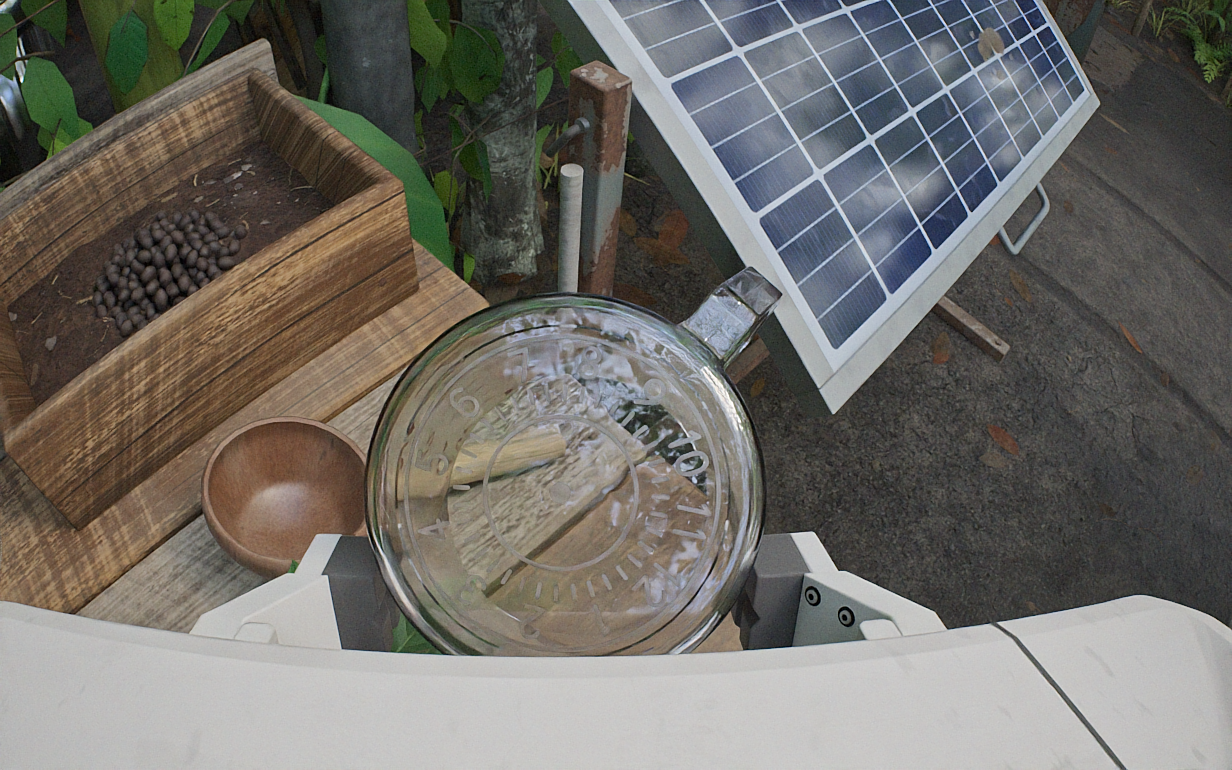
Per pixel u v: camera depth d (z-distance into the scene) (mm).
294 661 84
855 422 1454
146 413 399
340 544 130
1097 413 1511
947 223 735
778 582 125
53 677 72
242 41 1938
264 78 528
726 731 76
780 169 630
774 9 666
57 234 476
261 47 564
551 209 1754
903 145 721
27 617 82
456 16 2108
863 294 654
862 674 84
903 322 671
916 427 1456
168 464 436
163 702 73
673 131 579
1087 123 2356
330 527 414
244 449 397
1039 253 1826
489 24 1098
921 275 699
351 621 123
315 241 429
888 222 687
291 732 72
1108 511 1354
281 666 82
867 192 680
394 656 88
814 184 647
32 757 58
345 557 126
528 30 1147
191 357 405
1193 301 1804
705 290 1633
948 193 746
